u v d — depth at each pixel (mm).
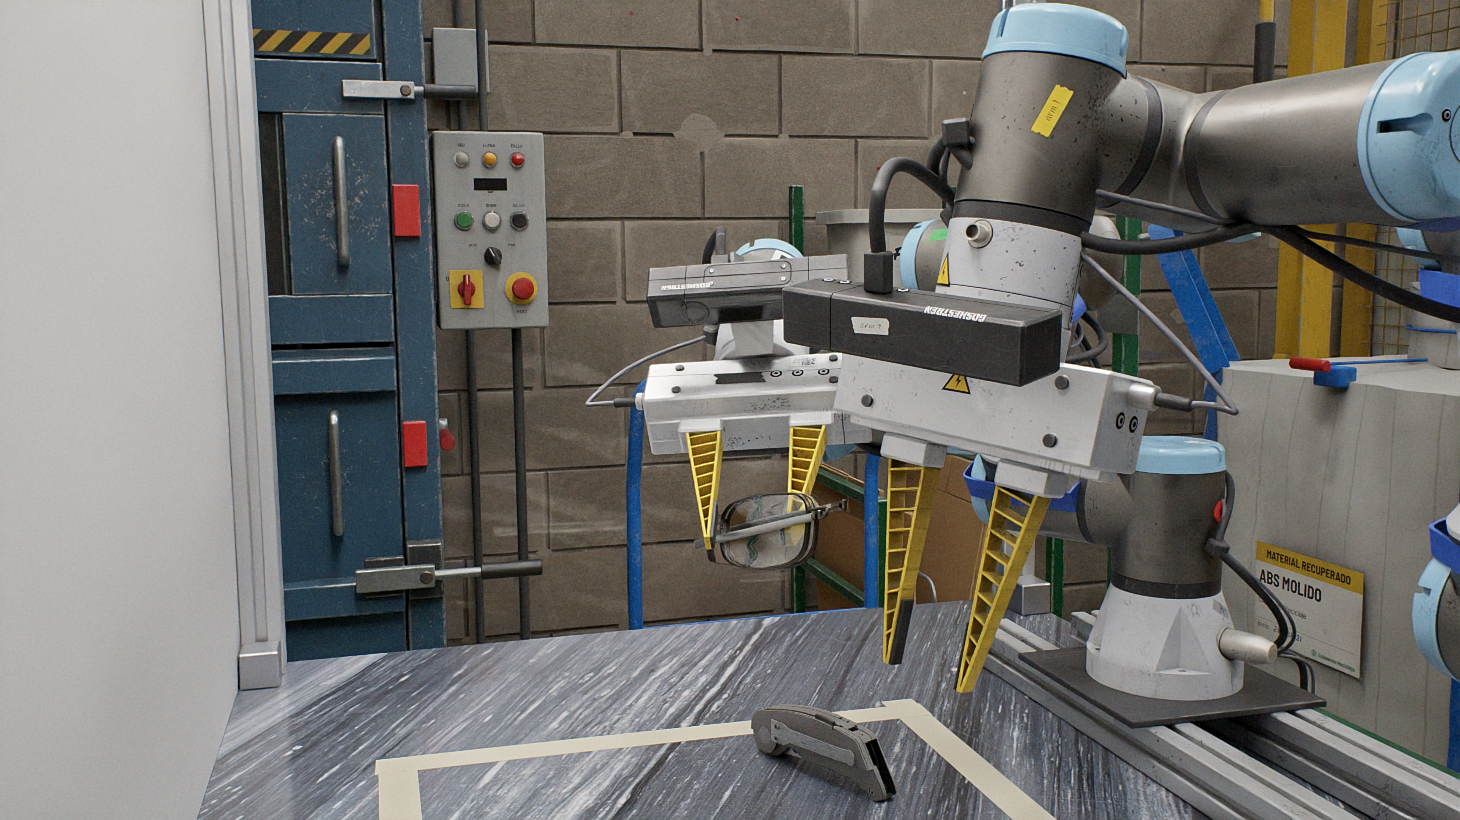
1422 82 468
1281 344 2846
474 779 1014
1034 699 1174
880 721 1129
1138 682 1056
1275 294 3542
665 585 3153
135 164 812
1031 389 548
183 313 983
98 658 650
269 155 2687
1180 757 962
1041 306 556
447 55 2818
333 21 2174
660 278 777
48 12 609
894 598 612
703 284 769
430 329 2268
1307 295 2784
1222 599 1075
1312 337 2799
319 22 2168
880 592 2652
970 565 2775
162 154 919
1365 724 2149
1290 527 2306
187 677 930
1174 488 1044
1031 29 554
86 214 666
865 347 538
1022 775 1010
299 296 2195
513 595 3053
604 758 1053
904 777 1008
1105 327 2681
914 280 1059
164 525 857
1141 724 1000
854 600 2787
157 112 907
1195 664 1051
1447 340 2260
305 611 2226
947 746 1070
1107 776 1008
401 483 2323
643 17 2987
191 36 1108
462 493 2994
